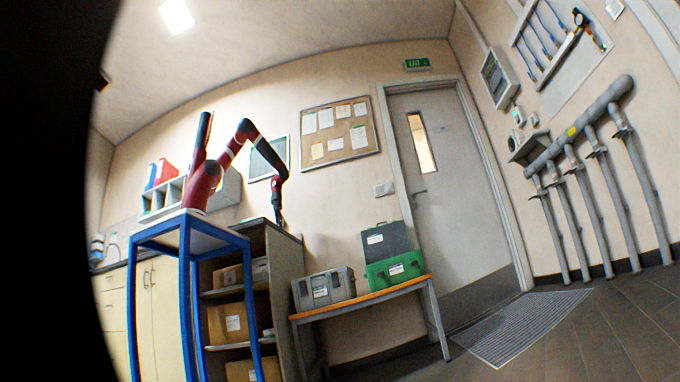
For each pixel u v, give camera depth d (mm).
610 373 389
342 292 1097
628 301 621
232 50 1588
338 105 1932
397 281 1175
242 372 774
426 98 2245
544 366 623
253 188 1560
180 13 981
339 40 2102
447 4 2115
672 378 215
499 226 1923
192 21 1107
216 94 1765
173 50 1172
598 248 1057
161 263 737
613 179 872
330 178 1713
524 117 1554
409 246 1546
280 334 861
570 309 914
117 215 1065
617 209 850
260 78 1914
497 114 1914
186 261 471
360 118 1924
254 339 760
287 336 926
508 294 1734
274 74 1956
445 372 939
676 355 248
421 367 1095
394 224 1634
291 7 1580
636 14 566
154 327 615
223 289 831
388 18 2082
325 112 1886
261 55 1815
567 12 951
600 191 1009
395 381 1008
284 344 870
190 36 1206
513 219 1865
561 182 1256
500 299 1710
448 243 1795
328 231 1580
